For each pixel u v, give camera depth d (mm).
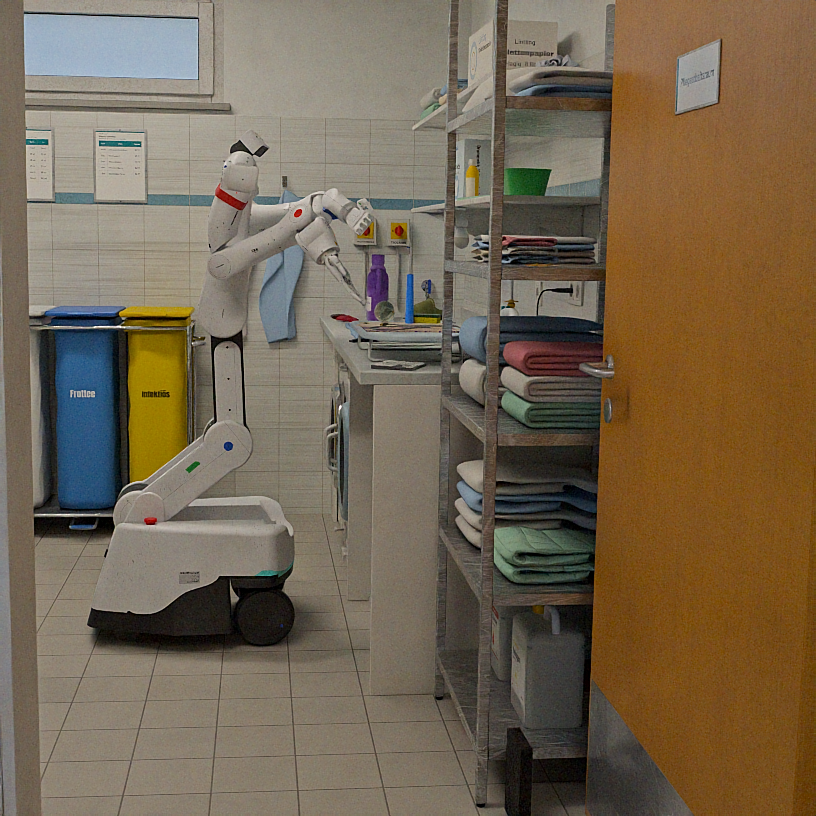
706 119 2051
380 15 5584
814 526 1659
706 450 2051
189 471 3979
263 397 5741
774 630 1776
